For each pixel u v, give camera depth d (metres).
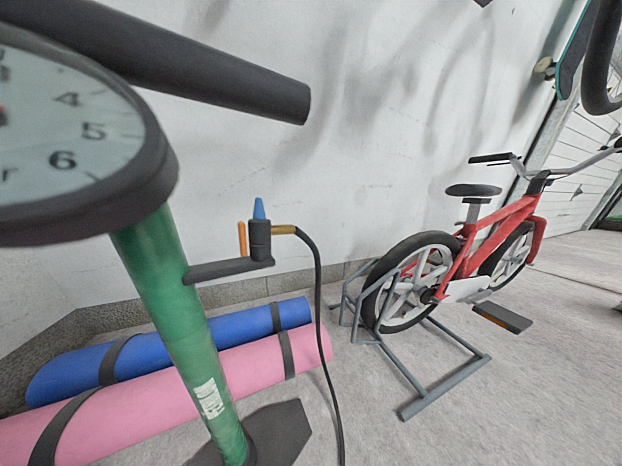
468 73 0.649
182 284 0.118
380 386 0.378
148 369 0.358
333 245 0.714
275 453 0.275
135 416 0.262
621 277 0.906
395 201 0.757
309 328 0.422
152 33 0.073
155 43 0.074
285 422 0.312
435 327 0.547
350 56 0.475
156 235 0.098
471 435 0.304
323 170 0.571
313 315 0.591
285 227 0.151
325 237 0.682
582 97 0.462
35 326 0.368
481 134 0.809
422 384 0.383
